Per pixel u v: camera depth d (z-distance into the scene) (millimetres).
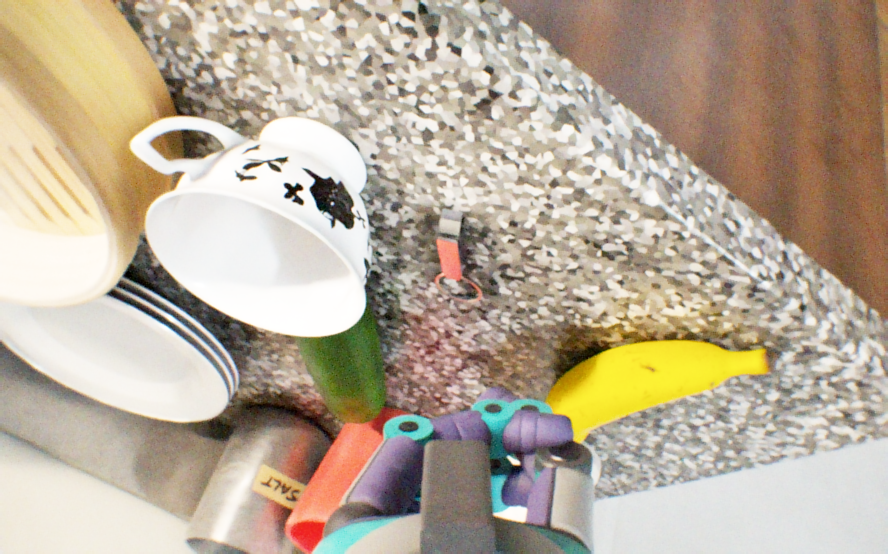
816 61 554
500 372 518
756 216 401
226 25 350
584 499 228
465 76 335
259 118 391
